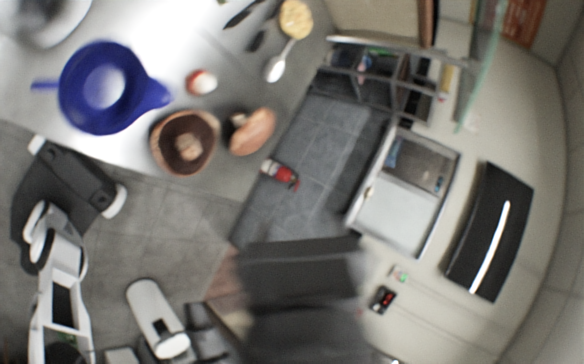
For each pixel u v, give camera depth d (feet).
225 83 1.099
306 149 5.795
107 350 3.412
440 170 10.988
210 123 1.019
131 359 3.727
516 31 2.160
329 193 5.153
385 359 8.709
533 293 1.733
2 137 0.822
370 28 1.380
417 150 12.038
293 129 6.190
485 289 2.500
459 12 3.550
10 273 1.044
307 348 0.215
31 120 0.347
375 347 0.241
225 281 7.283
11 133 0.973
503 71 3.063
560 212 1.668
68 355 0.485
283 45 1.274
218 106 1.141
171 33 0.707
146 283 4.095
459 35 3.963
